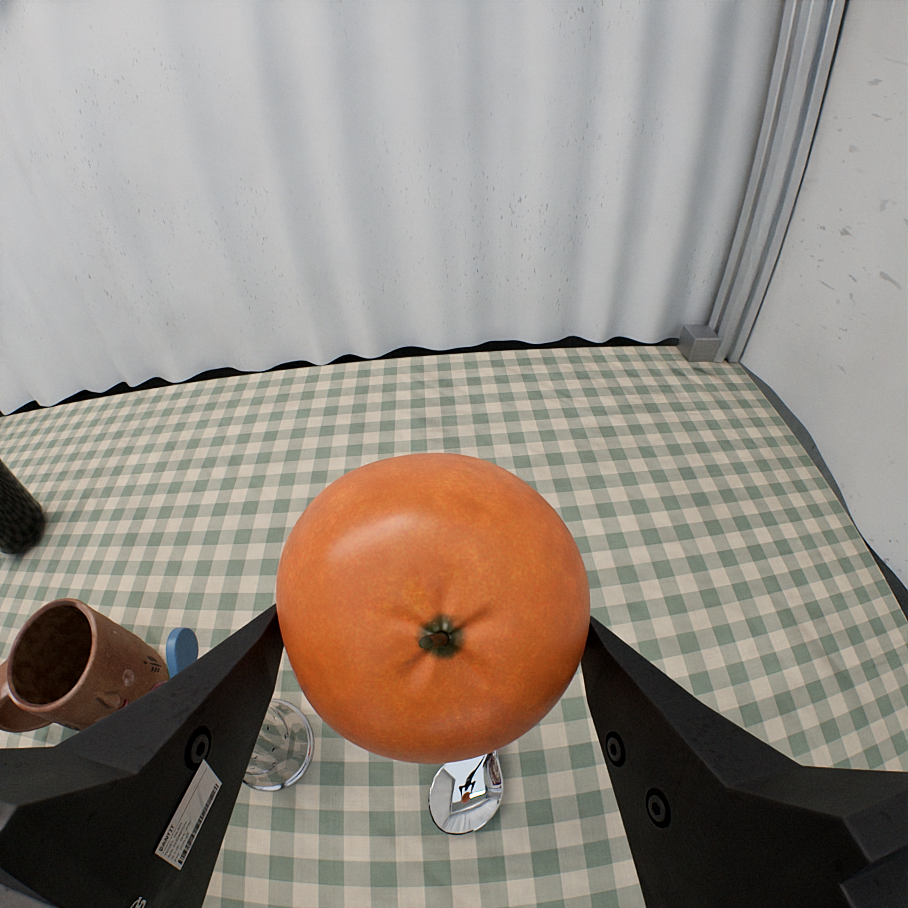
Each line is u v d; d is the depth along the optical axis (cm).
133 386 54.1
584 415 45.3
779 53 26.6
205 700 6.5
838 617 27.8
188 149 33.4
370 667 7.4
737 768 5.3
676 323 53.8
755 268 41.5
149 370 54.2
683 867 5.4
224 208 39.0
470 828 20.8
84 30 23.3
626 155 37.5
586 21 28.3
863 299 31.5
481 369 51.4
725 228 43.1
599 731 9.0
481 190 41.1
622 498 37.8
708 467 39.7
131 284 42.8
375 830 21.4
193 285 46.0
